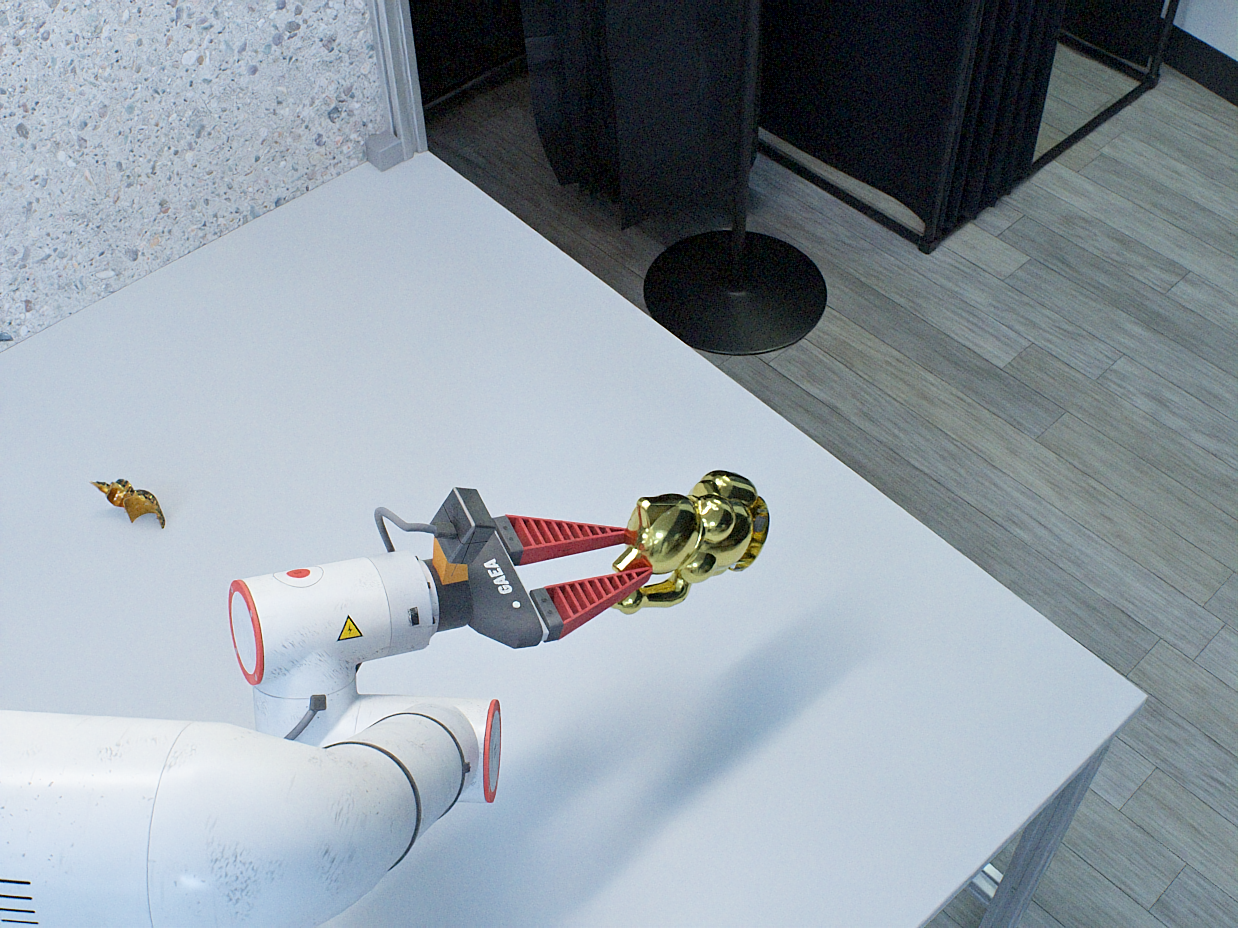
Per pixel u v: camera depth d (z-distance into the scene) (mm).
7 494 1600
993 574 2380
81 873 643
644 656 1446
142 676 1437
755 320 2785
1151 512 2463
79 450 1644
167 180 1784
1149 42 3233
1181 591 2350
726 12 2396
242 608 1034
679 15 2340
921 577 1507
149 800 650
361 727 1058
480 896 1277
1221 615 2316
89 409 1687
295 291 1820
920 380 2683
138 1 1610
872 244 2944
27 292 1733
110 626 1478
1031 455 2554
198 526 1566
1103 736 1375
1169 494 2489
